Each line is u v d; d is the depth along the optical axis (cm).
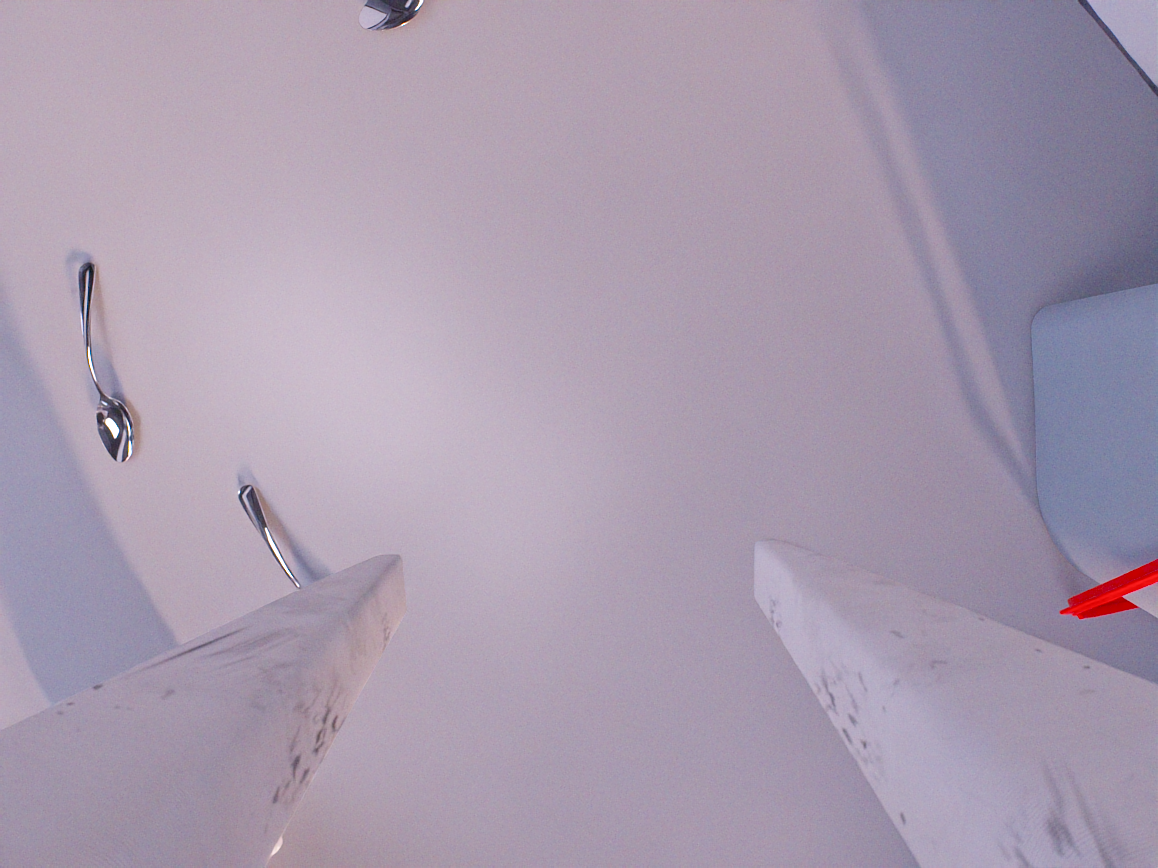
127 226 53.4
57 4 50.8
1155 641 58.5
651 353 54.9
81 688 59.0
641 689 58.7
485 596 57.5
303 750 7.0
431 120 52.5
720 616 57.8
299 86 52.0
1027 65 51.7
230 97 52.1
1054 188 53.0
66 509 56.6
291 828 60.7
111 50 51.4
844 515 56.6
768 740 59.4
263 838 5.9
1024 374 55.1
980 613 57.9
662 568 57.2
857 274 54.0
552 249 53.8
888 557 57.1
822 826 60.7
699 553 57.0
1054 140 52.5
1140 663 58.8
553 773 59.8
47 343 54.7
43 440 55.8
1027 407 55.5
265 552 57.1
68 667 58.7
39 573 57.4
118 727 5.5
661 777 59.8
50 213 53.2
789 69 51.9
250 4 51.1
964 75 51.8
